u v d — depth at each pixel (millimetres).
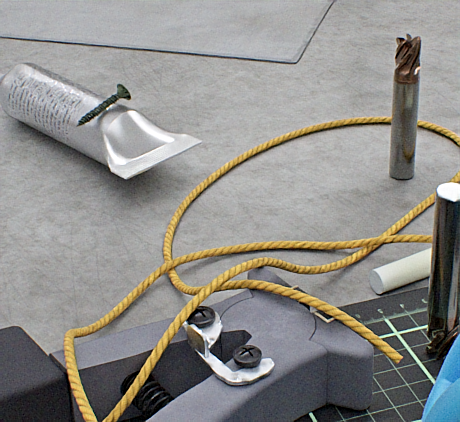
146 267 510
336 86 665
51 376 400
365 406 419
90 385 407
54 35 740
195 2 778
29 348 414
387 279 482
